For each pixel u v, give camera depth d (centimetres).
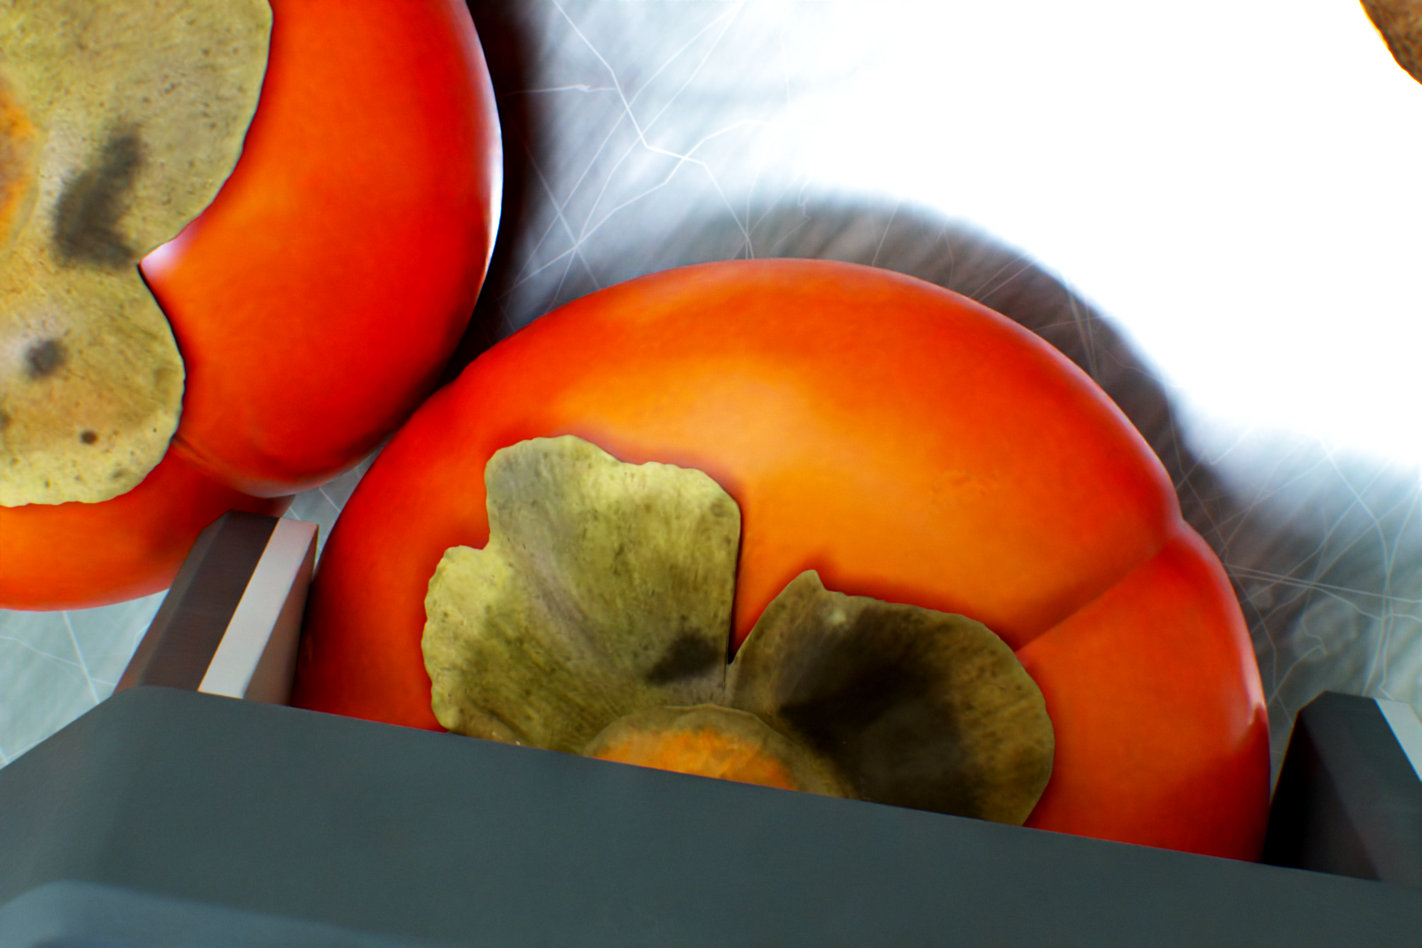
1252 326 24.9
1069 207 25.2
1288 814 23.0
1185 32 24.7
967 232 25.4
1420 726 22.8
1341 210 24.7
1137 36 24.8
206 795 15.6
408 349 22.9
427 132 22.4
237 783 15.8
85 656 27.7
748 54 25.6
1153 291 25.1
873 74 25.4
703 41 25.7
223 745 16.2
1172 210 25.0
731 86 25.7
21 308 21.7
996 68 25.1
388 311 22.5
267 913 14.7
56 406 21.9
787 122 25.6
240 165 21.6
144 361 21.7
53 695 27.9
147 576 23.5
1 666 27.9
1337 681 25.2
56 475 22.2
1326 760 22.2
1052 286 25.3
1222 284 25.0
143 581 23.5
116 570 23.2
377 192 22.1
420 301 22.8
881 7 25.3
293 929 14.7
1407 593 25.0
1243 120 24.7
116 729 16.2
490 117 23.4
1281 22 24.6
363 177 22.0
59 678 27.8
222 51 21.5
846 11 25.3
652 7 25.7
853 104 25.4
